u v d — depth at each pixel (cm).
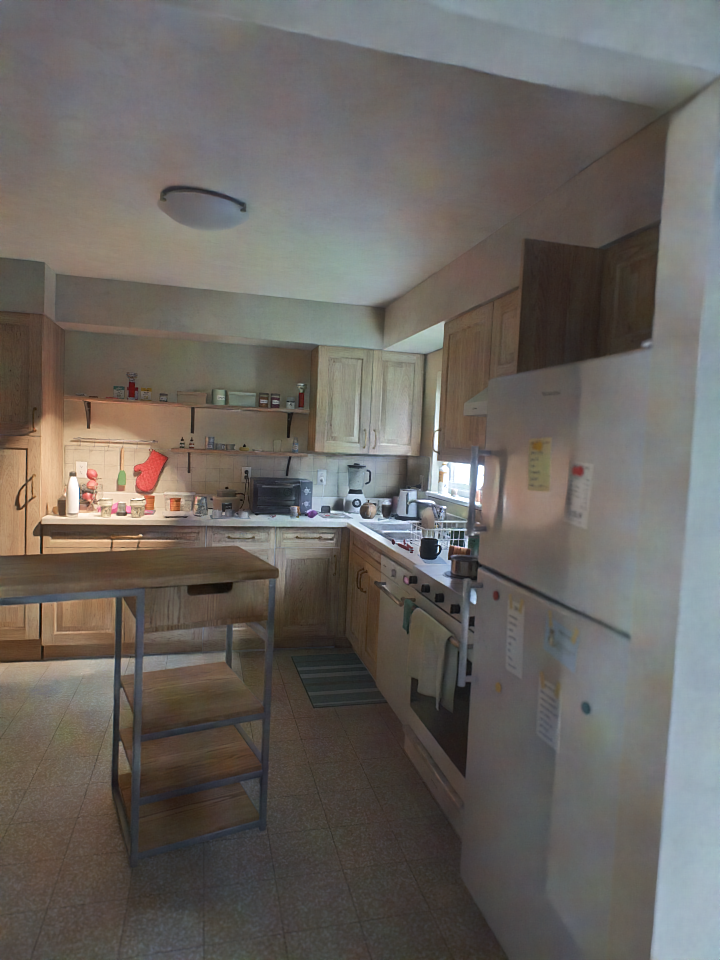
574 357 202.3
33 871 201.5
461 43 97.7
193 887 197.7
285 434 466.0
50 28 149.6
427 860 215.6
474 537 297.9
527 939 160.7
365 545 382.5
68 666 375.8
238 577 215.5
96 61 162.1
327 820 235.6
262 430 461.6
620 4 97.0
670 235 112.9
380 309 441.4
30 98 181.9
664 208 114.6
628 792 119.5
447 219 263.9
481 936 183.2
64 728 298.2
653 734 113.4
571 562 146.5
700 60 101.3
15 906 186.5
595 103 171.0
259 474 462.4
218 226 262.0
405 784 262.9
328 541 418.7
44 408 374.8
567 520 148.5
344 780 263.8
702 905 114.2
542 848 155.0
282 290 404.9
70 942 174.4
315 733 304.8
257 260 338.5
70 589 189.4
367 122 186.7
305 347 451.9
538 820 157.2
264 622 411.5
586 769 138.6
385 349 443.7
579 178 213.3
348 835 227.2
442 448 333.9
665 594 111.5
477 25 93.3
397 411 452.2
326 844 221.6
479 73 159.7
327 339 433.5
